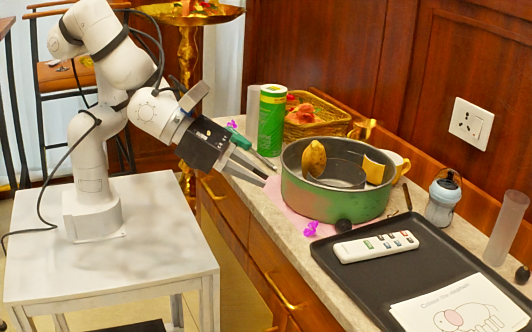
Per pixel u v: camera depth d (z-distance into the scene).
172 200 1.097
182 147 0.754
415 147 1.027
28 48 2.140
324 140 1.022
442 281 0.694
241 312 1.154
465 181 0.880
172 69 2.537
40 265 0.819
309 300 0.774
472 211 0.860
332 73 1.356
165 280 0.838
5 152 1.619
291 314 0.880
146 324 1.362
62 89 1.772
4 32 1.481
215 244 1.278
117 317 1.676
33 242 0.883
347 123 1.168
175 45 2.478
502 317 0.591
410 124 1.061
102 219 0.905
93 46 0.721
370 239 0.774
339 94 1.339
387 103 1.125
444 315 0.606
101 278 0.812
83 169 0.861
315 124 1.111
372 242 0.766
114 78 0.728
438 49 0.935
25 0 2.005
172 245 0.932
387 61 1.096
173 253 0.908
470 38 0.840
